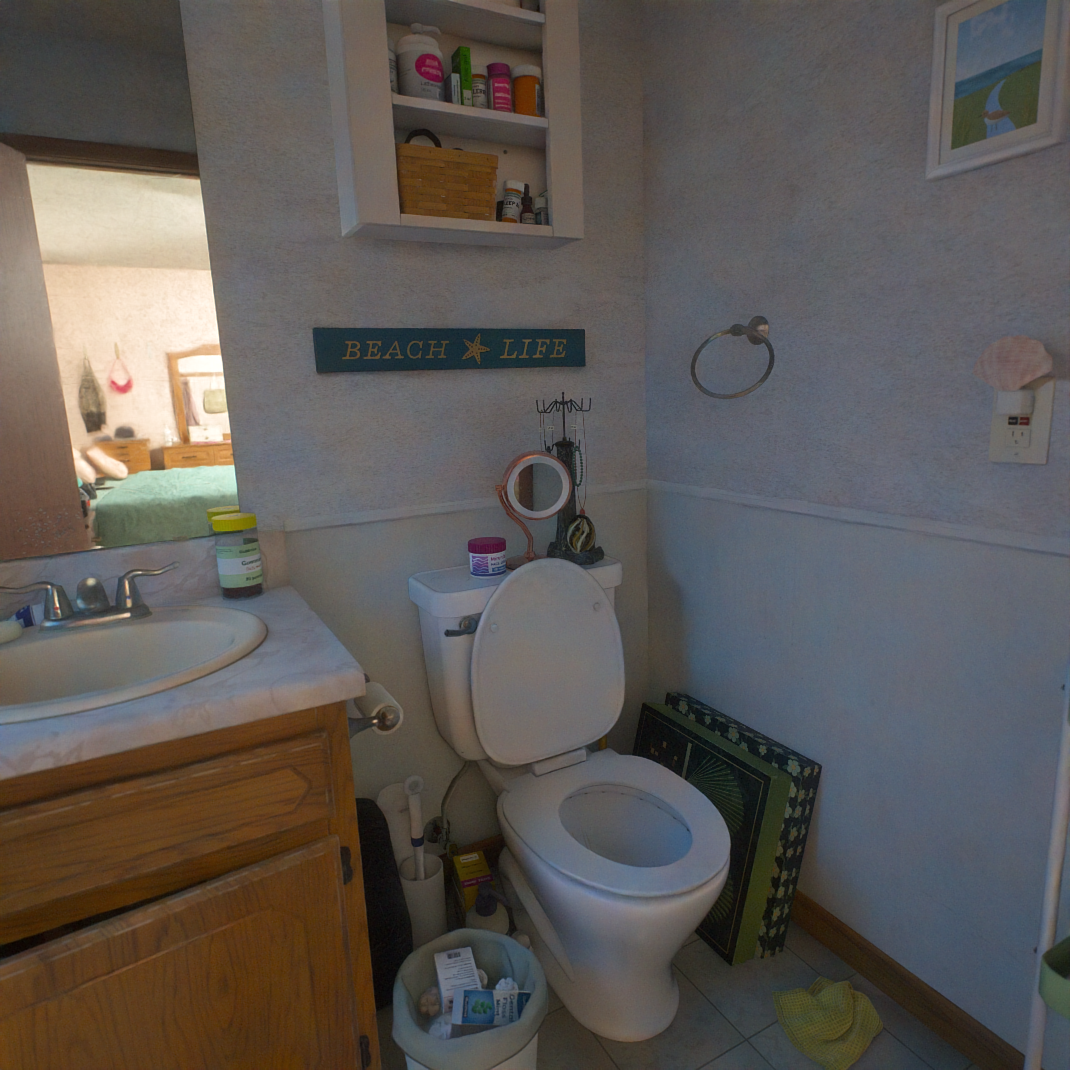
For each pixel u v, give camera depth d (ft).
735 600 5.343
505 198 4.826
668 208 5.448
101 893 2.930
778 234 4.577
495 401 5.343
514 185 4.784
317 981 3.349
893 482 4.087
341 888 3.374
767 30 4.455
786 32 4.336
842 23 4.009
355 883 3.462
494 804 5.871
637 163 5.615
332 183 4.581
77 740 2.706
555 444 5.352
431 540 5.265
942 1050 4.145
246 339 4.479
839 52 4.047
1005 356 3.327
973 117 3.448
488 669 4.712
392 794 5.149
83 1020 2.801
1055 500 3.366
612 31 5.347
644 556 6.227
